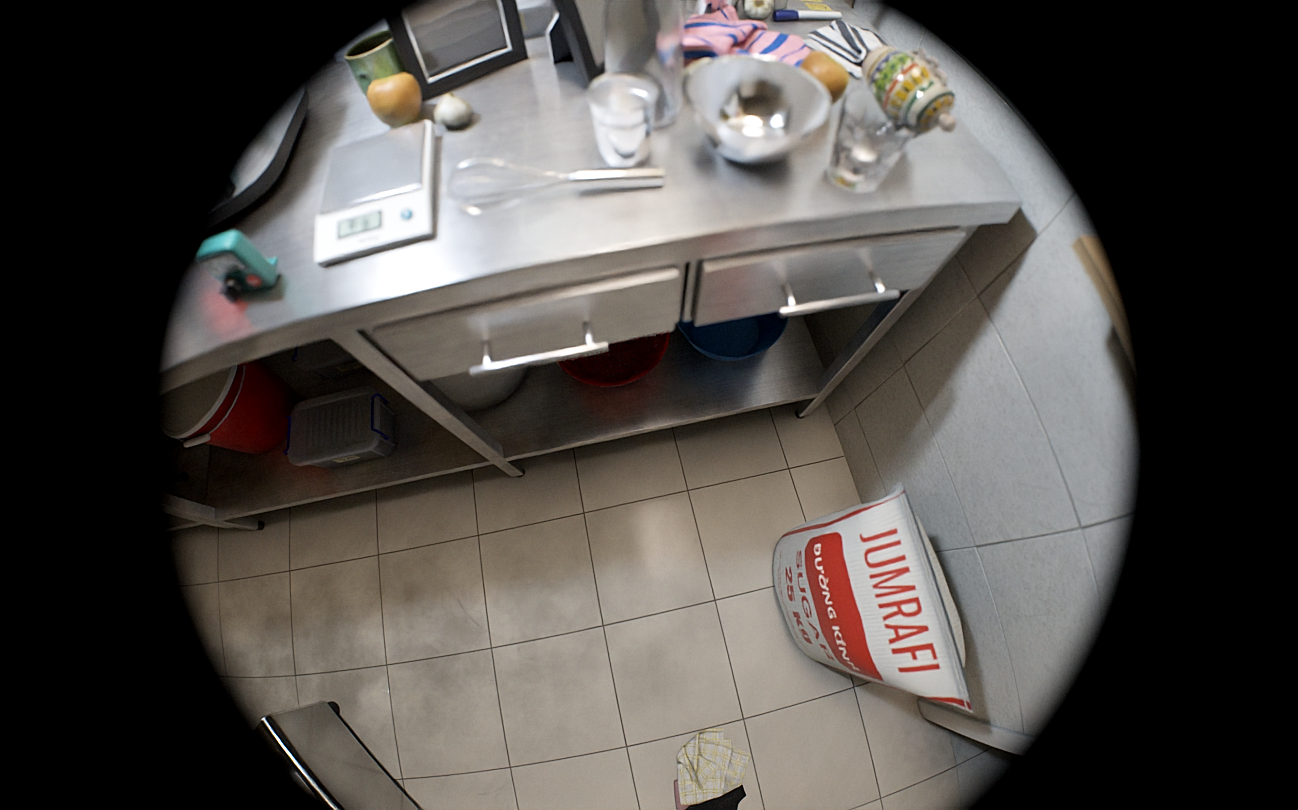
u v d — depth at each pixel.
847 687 1.046
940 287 0.742
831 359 1.207
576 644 1.092
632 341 1.146
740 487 1.219
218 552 1.161
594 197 0.465
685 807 0.943
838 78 0.457
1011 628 0.699
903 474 0.979
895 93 0.438
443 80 0.527
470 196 0.470
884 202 0.463
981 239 0.623
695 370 1.117
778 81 0.467
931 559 0.702
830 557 0.797
